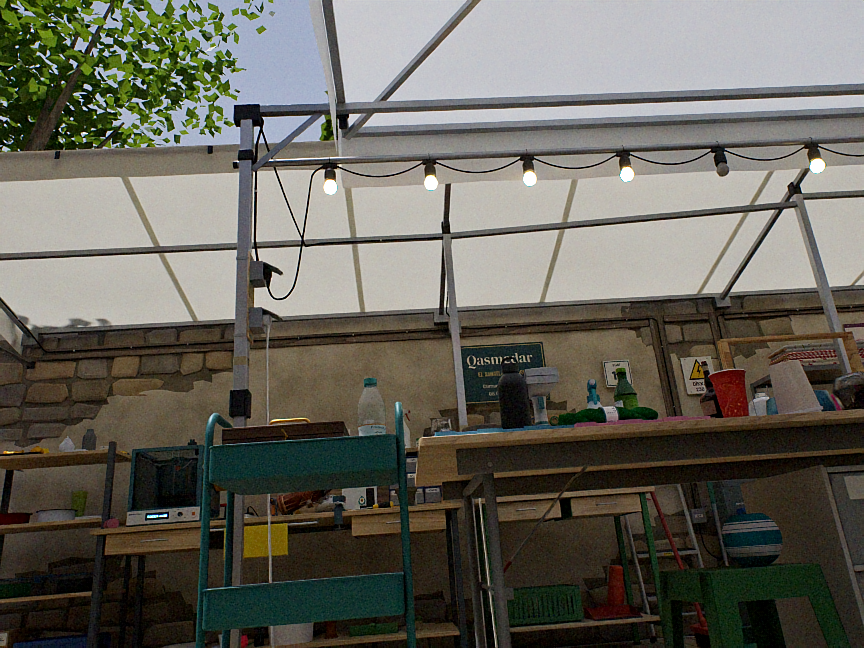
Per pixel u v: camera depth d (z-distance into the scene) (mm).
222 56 9578
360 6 2048
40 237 3582
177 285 3999
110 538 3224
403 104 2362
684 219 3872
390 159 2333
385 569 3911
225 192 3414
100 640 3569
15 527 3463
